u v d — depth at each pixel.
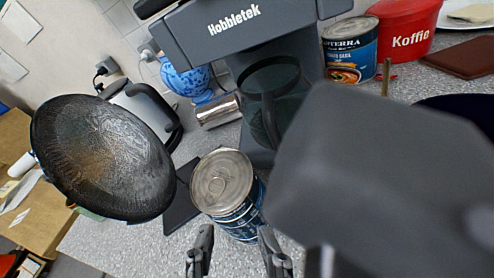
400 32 0.313
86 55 0.821
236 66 0.366
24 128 1.231
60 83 1.023
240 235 0.217
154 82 0.831
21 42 0.870
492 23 0.305
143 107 0.433
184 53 0.193
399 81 0.318
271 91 0.232
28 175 0.856
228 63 0.366
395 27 0.312
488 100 0.181
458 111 0.200
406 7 0.297
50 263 1.550
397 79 0.323
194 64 0.199
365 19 0.326
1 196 0.863
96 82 0.936
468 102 0.191
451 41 0.329
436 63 0.301
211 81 0.695
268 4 0.143
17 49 0.913
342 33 0.328
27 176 0.850
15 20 0.777
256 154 0.303
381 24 0.323
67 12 0.690
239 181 0.202
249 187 0.188
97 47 0.772
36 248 0.457
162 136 0.461
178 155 0.453
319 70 0.330
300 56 0.321
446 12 0.373
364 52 0.317
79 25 0.718
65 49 0.828
